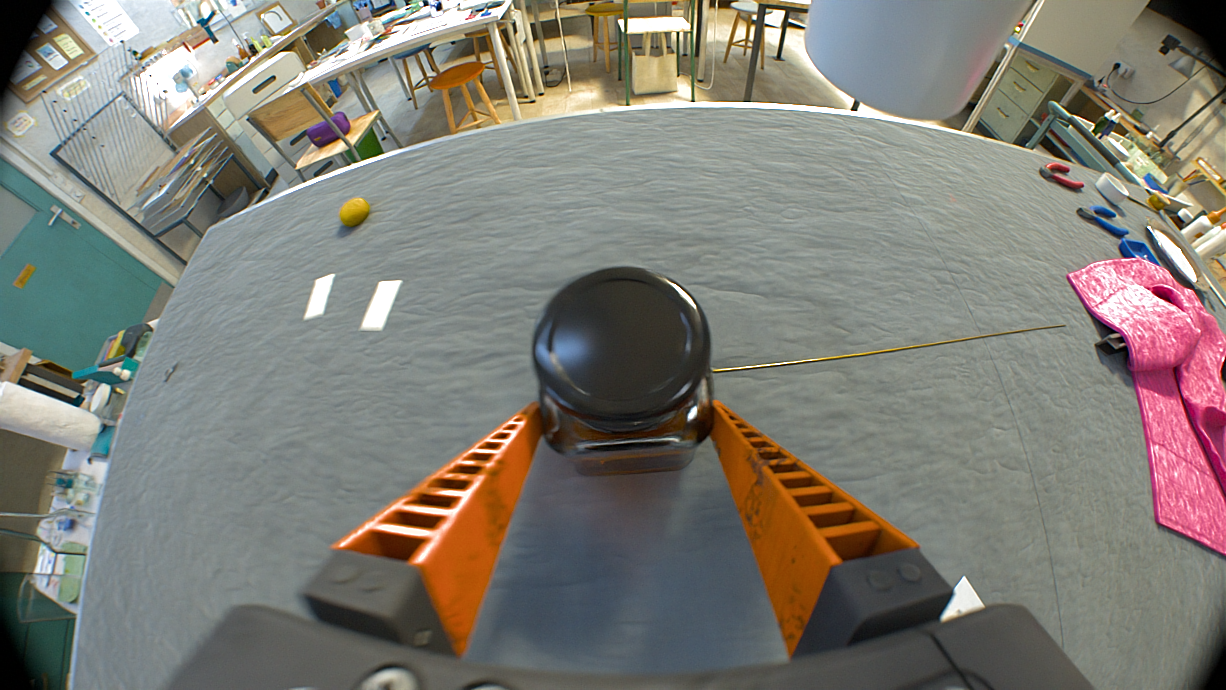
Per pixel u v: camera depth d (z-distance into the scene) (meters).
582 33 2.733
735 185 0.304
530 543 0.191
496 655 0.163
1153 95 0.725
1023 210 0.291
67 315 0.866
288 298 0.290
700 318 0.130
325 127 1.259
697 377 0.121
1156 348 0.167
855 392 0.215
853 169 0.314
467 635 0.067
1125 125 0.808
